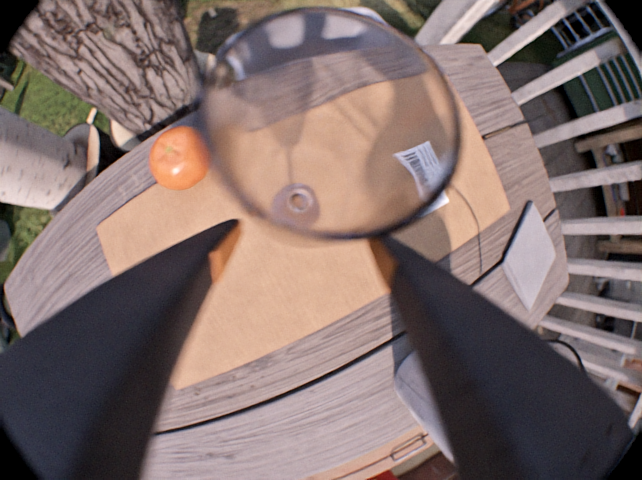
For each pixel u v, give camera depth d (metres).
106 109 0.228
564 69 0.255
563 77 0.271
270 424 0.255
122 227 0.223
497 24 0.994
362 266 0.263
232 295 0.244
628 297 0.970
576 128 0.310
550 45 1.114
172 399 0.236
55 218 0.205
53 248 0.205
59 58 0.091
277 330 0.251
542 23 0.224
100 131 0.362
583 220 0.398
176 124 0.235
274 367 0.255
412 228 0.271
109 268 0.224
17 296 0.183
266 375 0.254
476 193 0.286
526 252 0.302
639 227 0.207
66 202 0.307
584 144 0.988
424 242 0.274
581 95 0.841
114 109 0.229
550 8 0.173
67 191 0.297
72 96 0.656
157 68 0.228
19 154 0.150
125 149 0.363
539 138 0.435
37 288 0.197
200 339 0.238
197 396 0.241
